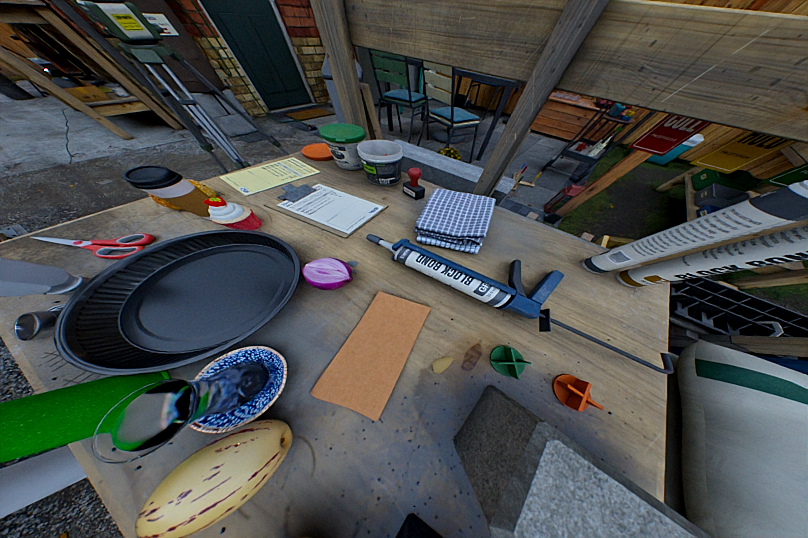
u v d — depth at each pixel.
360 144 0.389
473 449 0.165
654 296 0.321
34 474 0.329
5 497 0.302
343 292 0.281
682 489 0.248
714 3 1.626
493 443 0.154
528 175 1.981
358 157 0.445
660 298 0.320
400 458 0.183
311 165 0.477
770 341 0.439
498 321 0.273
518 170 2.029
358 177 0.462
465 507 0.169
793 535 0.175
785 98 0.205
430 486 0.175
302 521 0.158
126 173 0.248
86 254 0.285
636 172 2.222
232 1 1.698
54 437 0.140
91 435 0.161
